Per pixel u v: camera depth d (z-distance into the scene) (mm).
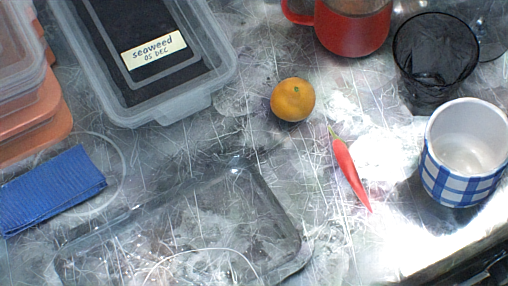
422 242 1115
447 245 1113
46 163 1146
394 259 1107
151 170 1157
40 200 1129
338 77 1205
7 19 1168
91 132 1179
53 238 1123
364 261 1107
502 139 1094
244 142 1170
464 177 1045
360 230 1122
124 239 1120
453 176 1051
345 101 1191
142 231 1124
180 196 1138
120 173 1156
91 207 1139
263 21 1240
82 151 1152
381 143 1167
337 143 1152
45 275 1082
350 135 1172
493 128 1103
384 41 1226
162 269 1105
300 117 1153
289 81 1148
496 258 1245
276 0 1253
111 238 1121
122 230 1124
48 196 1131
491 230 1120
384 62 1213
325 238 1119
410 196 1139
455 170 1047
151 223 1128
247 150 1142
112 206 1139
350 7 1125
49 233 1126
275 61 1216
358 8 1124
